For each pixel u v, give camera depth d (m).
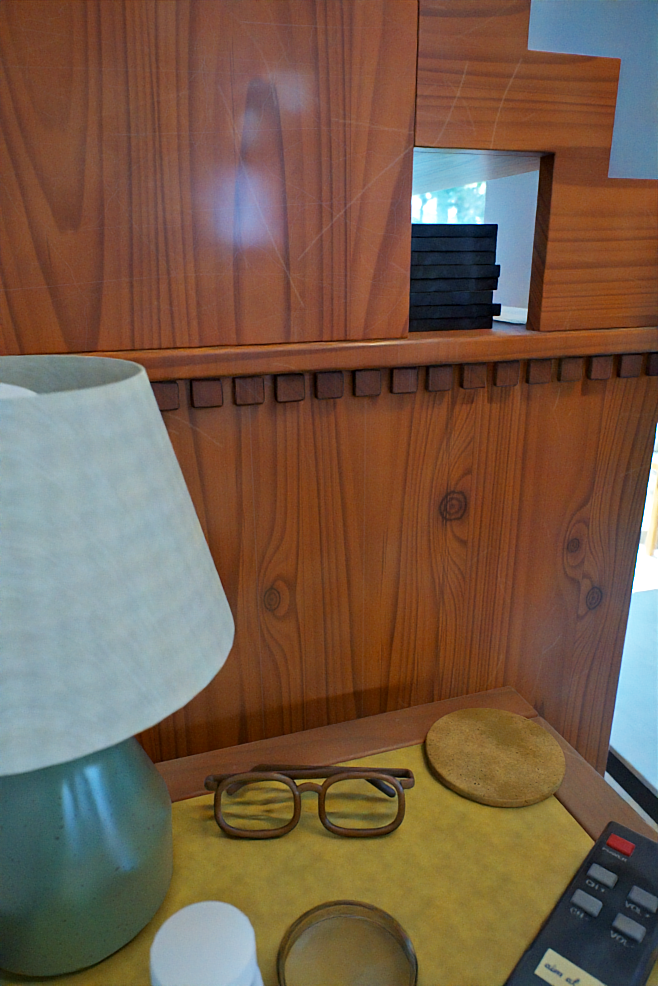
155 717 0.286
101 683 0.270
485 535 0.595
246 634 0.550
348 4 0.434
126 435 0.284
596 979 0.325
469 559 0.597
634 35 0.768
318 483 0.530
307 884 0.402
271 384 0.494
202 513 0.507
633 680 1.104
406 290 0.504
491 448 0.570
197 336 0.467
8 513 0.252
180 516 0.314
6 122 0.397
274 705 0.580
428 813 0.453
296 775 0.452
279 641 0.562
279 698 0.579
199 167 0.436
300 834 0.437
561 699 0.686
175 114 0.423
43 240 0.421
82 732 0.267
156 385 0.462
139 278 0.445
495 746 0.504
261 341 0.482
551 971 0.329
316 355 0.486
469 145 0.486
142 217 0.435
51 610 0.260
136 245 0.438
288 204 0.460
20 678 0.257
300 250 0.472
